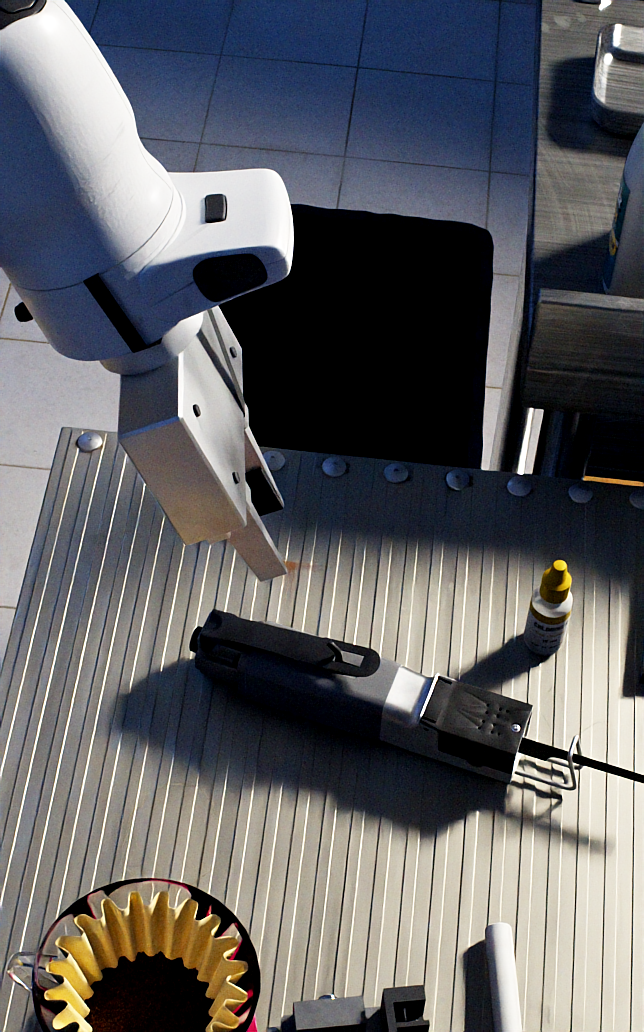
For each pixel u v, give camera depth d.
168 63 2.734
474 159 2.628
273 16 2.817
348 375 1.688
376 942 1.026
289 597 1.171
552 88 1.389
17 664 1.129
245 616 1.160
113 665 1.133
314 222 1.556
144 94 2.687
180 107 2.671
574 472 1.318
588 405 1.229
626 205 1.179
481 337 1.470
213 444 0.890
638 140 1.165
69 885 1.040
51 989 0.917
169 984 0.961
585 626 1.167
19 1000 0.994
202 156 2.606
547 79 1.395
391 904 1.042
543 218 1.297
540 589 1.116
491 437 2.303
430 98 2.709
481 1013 1.003
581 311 1.163
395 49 2.779
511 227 2.543
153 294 0.835
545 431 1.298
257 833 1.066
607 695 1.136
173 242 0.837
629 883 1.056
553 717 1.125
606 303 1.162
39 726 1.103
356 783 1.089
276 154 2.615
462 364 1.610
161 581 1.174
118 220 0.815
